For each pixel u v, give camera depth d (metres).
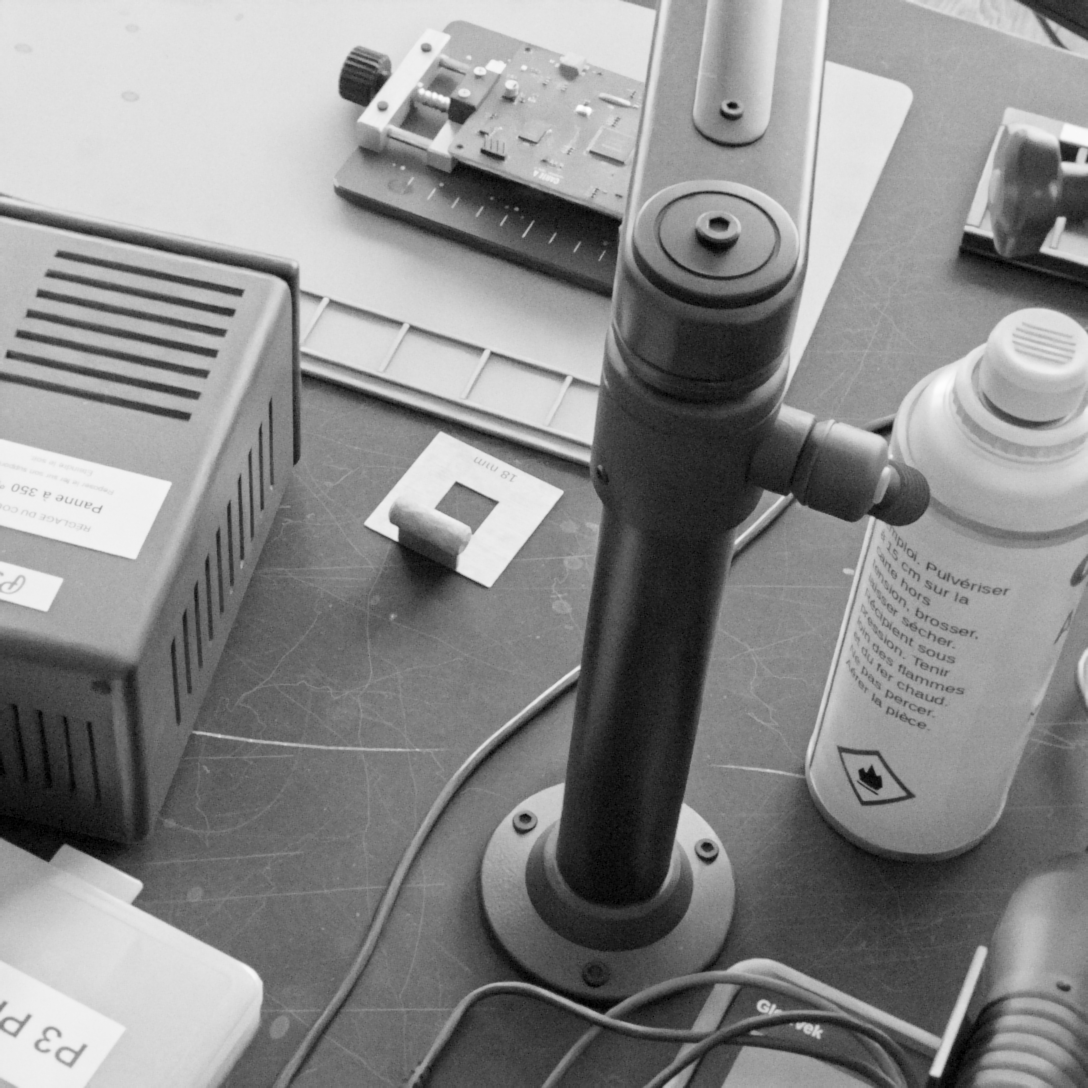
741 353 0.591
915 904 0.820
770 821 0.836
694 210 0.594
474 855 0.821
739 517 0.642
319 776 0.836
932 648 0.745
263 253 0.835
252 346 0.811
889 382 0.958
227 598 0.837
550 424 0.931
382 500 0.908
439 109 1.013
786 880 0.822
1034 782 0.851
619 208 0.965
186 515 0.768
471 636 0.874
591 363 0.951
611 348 0.616
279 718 0.849
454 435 0.929
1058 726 0.866
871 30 1.081
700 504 0.631
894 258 0.998
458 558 0.886
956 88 1.062
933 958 0.808
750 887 0.820
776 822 0.836
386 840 0.822
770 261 0.587
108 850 0.814
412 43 1.054
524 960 0.791
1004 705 0.765
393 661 0.866
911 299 0.985
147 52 1.041
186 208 0.987
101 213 0.983
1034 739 0.862
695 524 0.637
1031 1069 0.629
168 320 0.817
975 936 0.814
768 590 0.894
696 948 0.796
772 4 0.646
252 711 0.850
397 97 1.004
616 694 0.704
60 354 0.802
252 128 1.017
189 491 0.773
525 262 0.975
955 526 0.705
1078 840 0.838
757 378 0.601
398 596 0.883
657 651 0.685
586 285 0.970
